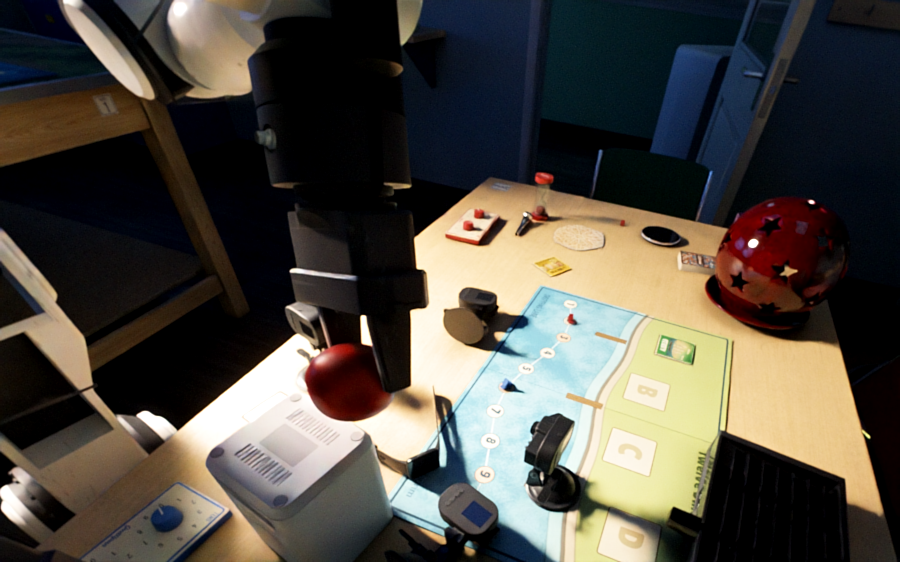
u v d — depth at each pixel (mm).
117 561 448
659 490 579
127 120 1335
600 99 3910
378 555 490
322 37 247
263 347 1803
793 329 876
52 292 535
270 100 251
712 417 682
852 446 667
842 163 2144
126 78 396
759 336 849
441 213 2817
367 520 470
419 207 2852
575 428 642
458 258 961
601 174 1549
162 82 381
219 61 348
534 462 487
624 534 531
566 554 507
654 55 3590
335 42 234
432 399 662
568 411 665
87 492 600
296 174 261
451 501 494
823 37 1889
